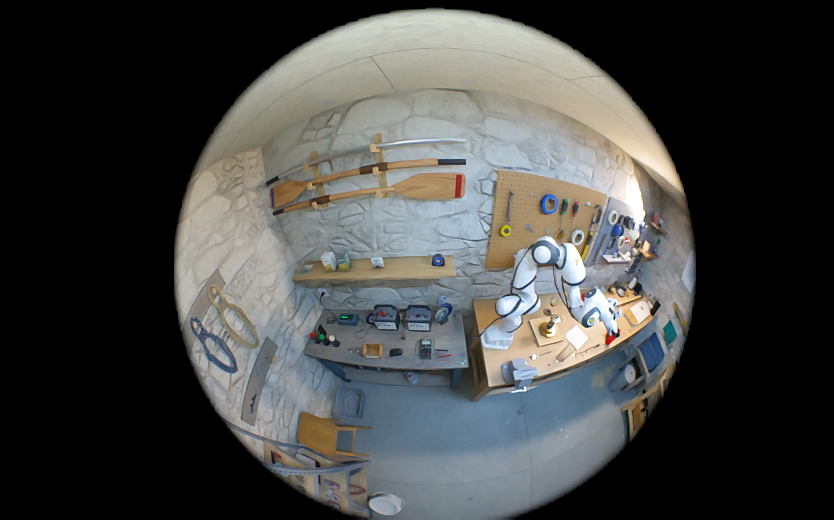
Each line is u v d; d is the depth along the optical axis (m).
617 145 0.481
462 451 0.956
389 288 1.246
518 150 0.676
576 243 0.933
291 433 0.532
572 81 0.164
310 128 0.548
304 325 1.121
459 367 1.004
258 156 0.521
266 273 0.771
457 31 0.094
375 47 0.140
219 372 0.220
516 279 0.751
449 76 0.373
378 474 0.708
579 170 0.685
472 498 0.465
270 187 0.705
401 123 0.610
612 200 0.734
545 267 1.139
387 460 0.861
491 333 0.980
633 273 1.215
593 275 1.205
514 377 0.707
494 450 0.919
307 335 1.136
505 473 0.670
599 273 1.192
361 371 1.504
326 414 1.050
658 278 0.837
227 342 0.366
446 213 0.905
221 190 0.314
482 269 1.145
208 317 0.264
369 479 0.634
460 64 0.273
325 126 0.562
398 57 0.217
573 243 0.934
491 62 0.232
